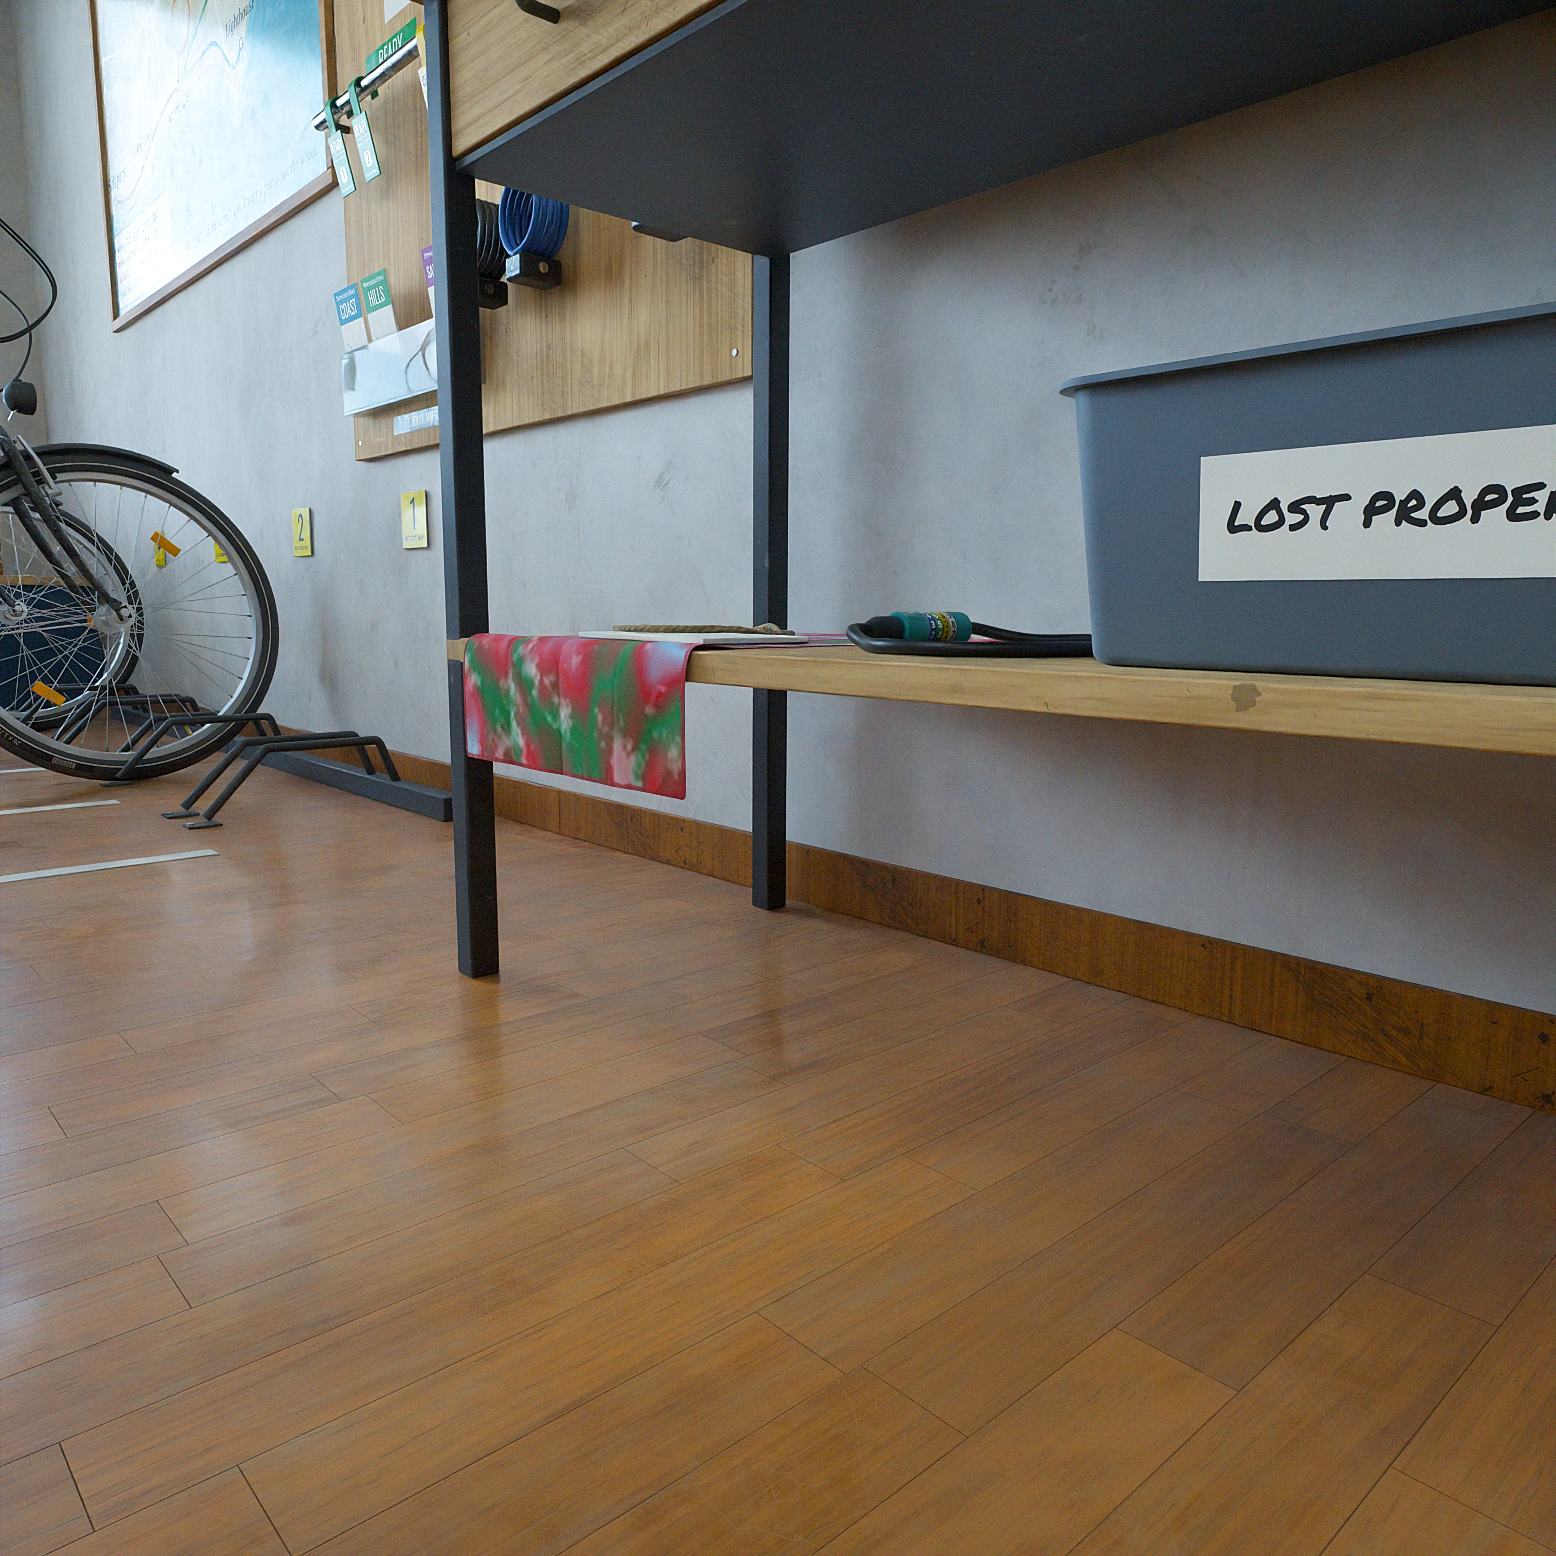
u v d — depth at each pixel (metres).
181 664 3.233
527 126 0.904
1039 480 1.092
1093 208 1.024
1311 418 0.525
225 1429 0.498
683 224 1.129
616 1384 0.528
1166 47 0.765
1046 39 0.756
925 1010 1.017
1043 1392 0.524
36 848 1.657
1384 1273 0.619
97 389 3.632
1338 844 0.917
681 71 0.804
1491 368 0.471
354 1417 0.505
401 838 1.742
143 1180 0.711
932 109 0.863
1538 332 0.457
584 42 0.832
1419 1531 0.447
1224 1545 0.439
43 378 4.183
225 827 1.818
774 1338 0.562
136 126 3.058
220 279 2.706
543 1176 0.719
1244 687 0.507
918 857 1.250
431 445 1.976
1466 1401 0.520
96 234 3.472
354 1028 0.966
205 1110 0.809
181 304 2.937
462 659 1.047
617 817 1.659
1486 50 0.793
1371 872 0.900
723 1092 0.844
